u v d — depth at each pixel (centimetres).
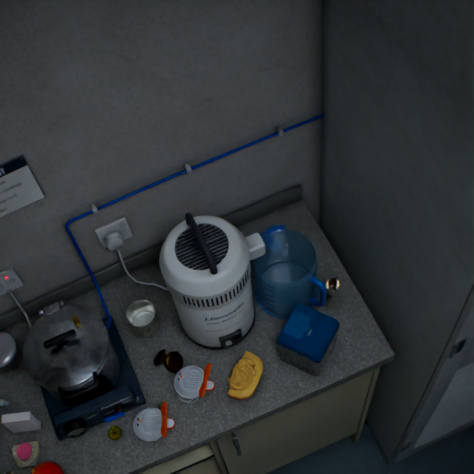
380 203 153.4
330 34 136.6
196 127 154.2
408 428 204.6
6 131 135.0
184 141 156.9
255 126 160.8
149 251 188.0
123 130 147.0
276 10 131.3
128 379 178.6
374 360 169.8
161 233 185.0
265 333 178.4
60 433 176.3
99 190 161.2
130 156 154.9
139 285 191.3
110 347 170.0
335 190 180.4
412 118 119.3
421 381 175.8
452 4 89.3
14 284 179.0
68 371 163.4
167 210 177.2
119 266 188.8
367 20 117.6
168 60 134.0
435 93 106.9
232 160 168.9
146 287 190.6
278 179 182.4
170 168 163.4
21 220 160.0
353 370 169.9
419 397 182.5
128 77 134.3
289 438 212.4
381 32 114.8
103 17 119.4
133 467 171.2
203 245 146.8
